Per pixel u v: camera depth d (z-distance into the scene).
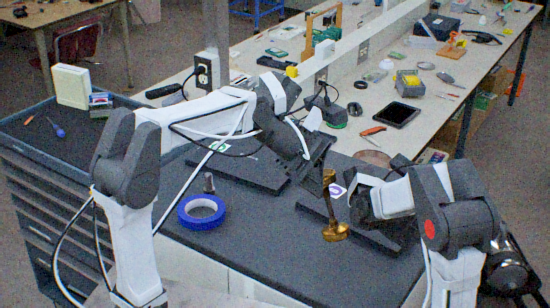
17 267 2.642
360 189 1.060
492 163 3.507
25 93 4.193
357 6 3.631
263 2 5.547
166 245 1.393
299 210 1.434
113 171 0.810
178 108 0.870
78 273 2.034
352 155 2.064
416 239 1.182
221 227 1.371
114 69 4.581
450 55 2.938
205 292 1.163
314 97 1.025
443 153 3.072
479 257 0.770
